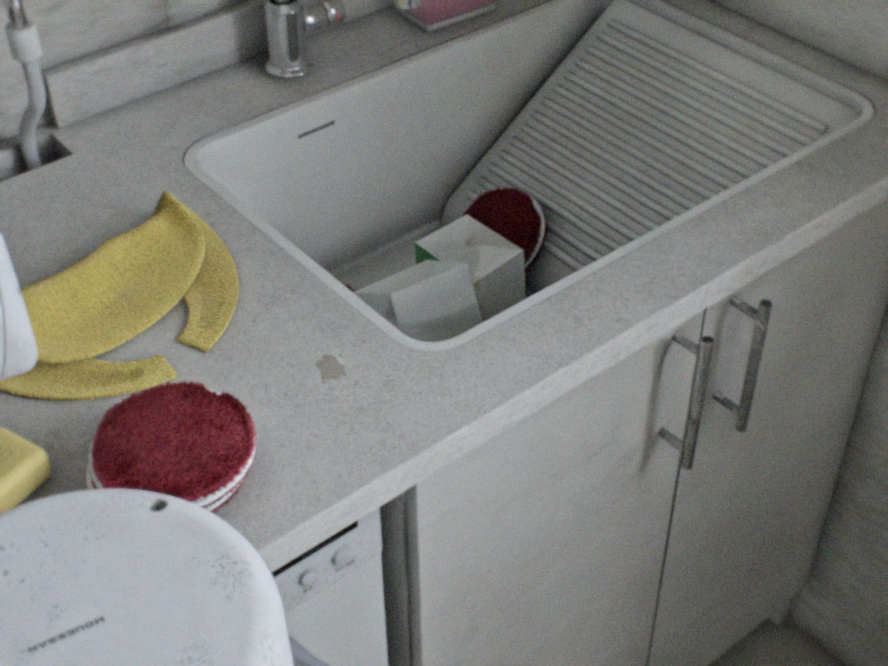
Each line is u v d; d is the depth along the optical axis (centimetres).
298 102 133.2
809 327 137.6
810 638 188.4
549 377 100.0
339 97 135.4
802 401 146.9
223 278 109.4
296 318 105.8
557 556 126.1
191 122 130.0
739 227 115.4
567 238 142.6
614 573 137.1
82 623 45.9
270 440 94.8
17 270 111.0
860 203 120.6
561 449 115.5
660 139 143.1
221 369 100.9
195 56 135.5
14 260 112.1
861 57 137.2
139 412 91.7
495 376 100.1
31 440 94.9
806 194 119.4
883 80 135.9
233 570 47.7
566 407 112.2
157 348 102.9
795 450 153.4
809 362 142.5
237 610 46.3
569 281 109.5
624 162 143.6
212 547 48.6
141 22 131.1
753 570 165.3
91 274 106.7
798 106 136.8
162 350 102.7
